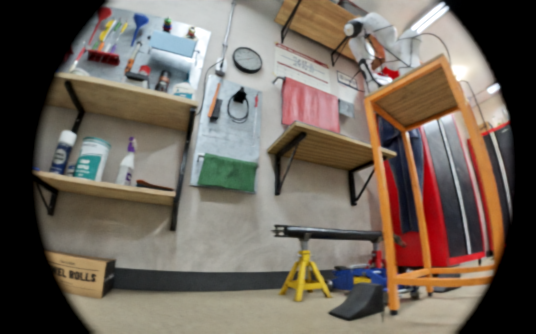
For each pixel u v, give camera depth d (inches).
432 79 32.16
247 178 48.74
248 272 46.41
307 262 42.06
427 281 23.99
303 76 74.02
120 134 43.33
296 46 78.00
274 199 54.70
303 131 46.77
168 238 41.78
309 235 43.34
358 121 79.89
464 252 55.59
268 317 26.92
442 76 31.22
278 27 77.24
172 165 46.39
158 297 33.19
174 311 26.71
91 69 43.21
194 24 60.76
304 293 43.19
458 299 29.36
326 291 39.33
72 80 31.75
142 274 37.71
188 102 39.76
